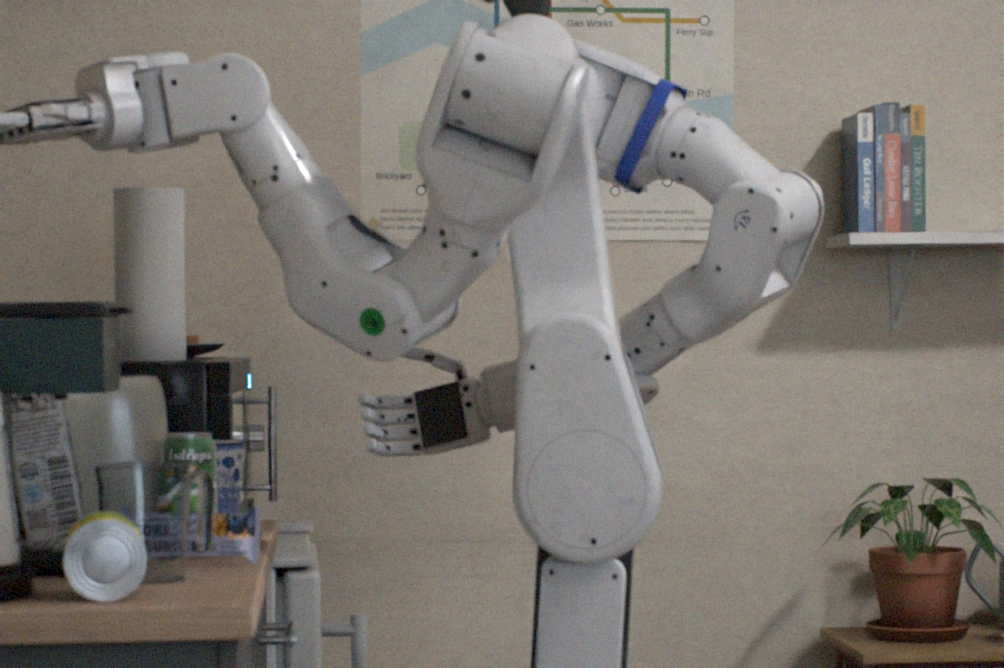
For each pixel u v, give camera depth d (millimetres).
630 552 2729
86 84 2635
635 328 2997
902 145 3828
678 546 3953
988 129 3981
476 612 3934
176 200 3380
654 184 3945
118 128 2608
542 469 2674
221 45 3903
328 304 2625
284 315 3911
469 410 3081
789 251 2964
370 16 3916
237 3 3904
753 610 3962
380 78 3917
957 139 3978
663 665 3953
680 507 3953
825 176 3965
